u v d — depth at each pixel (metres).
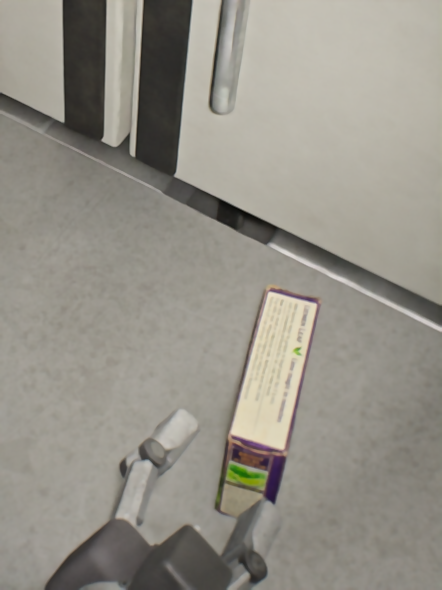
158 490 0.535
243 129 0.601
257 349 0.505
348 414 0.562
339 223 0.604
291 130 0.580
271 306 0.521
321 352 0.587
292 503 0.530
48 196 0.662
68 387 0.574
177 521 0.525
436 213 0.557
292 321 0.515
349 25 0.513
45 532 0.521
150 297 0.612
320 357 0.585
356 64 0.526
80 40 0.624
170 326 0.599
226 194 0.645
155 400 0.568
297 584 0.504
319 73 0.543
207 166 0.639
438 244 0.570
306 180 0.598
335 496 0.533
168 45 0.584
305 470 0.542
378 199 0.575
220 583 0.349
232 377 0.577
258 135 0.597
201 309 0.606
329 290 0.614
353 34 0.515
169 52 0.587
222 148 0.621
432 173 0.542
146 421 0.560
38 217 0.651
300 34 0.534
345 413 0.563
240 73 0.575
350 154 0.566
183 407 0.566
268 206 0.630
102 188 0.666
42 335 0.595
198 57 0.586
